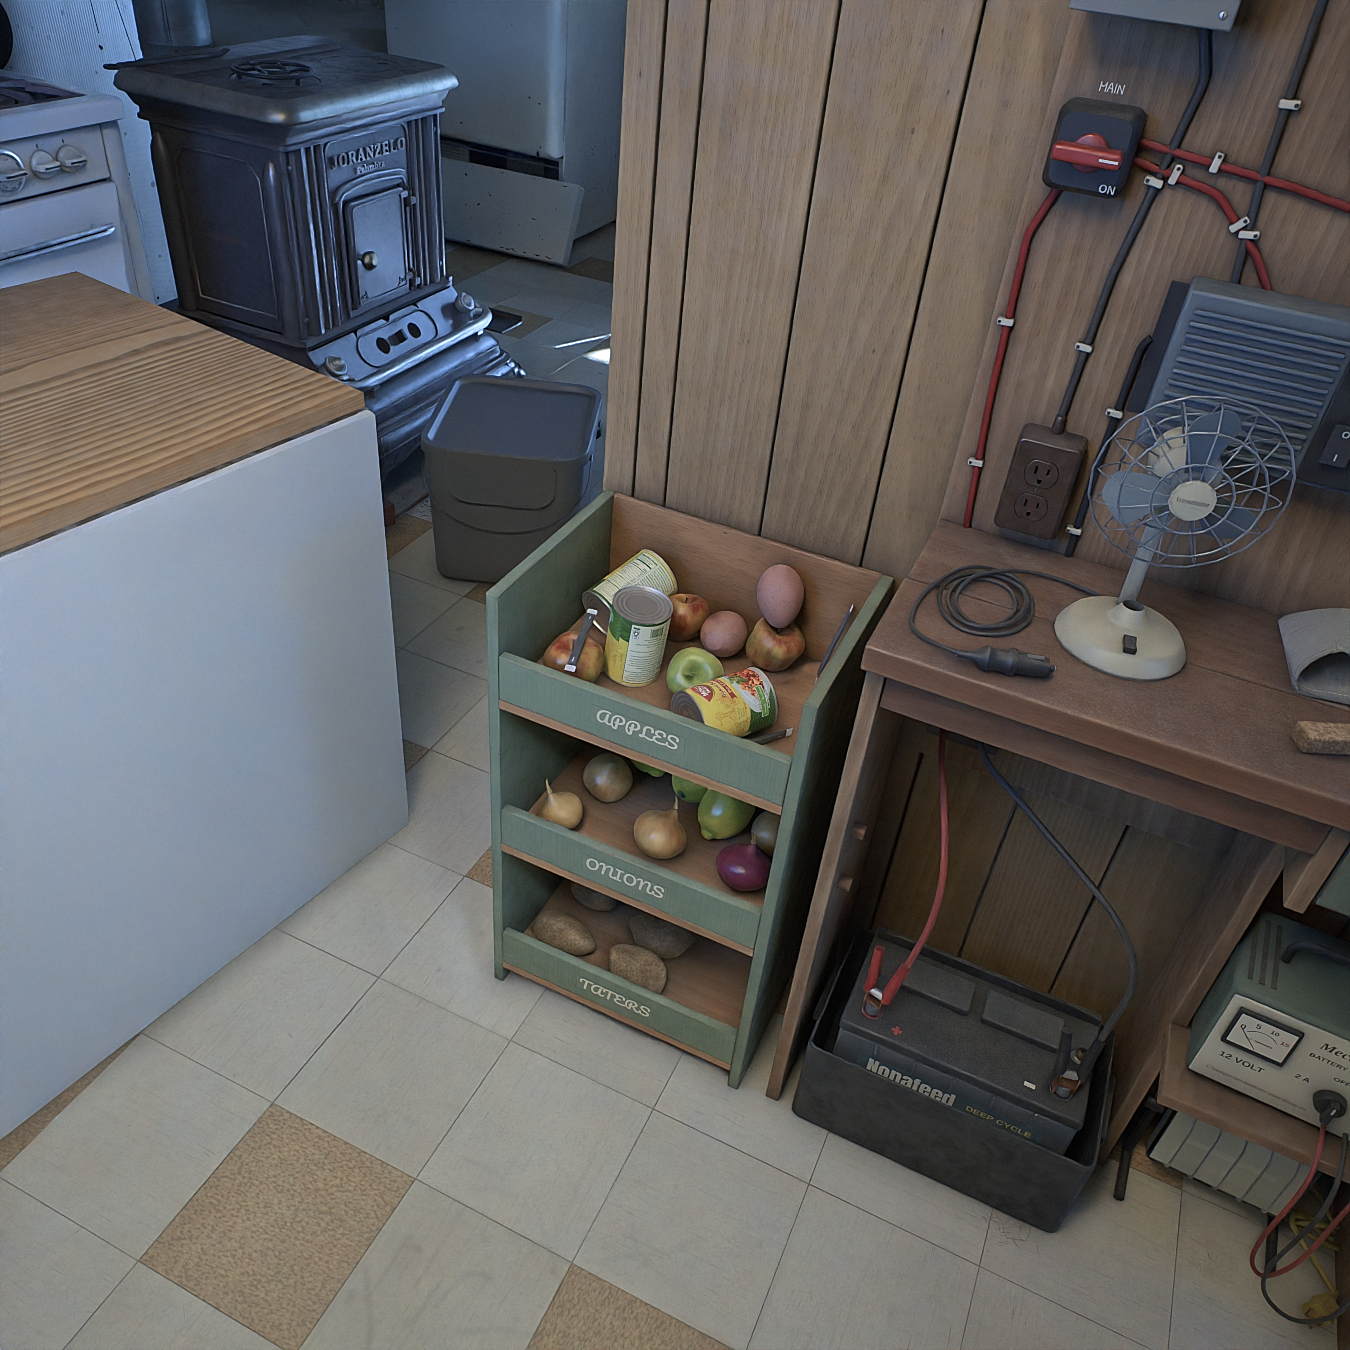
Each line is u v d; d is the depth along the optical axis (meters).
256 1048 1.547
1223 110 0.962
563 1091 1.536
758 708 1.279
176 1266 1.315
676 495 1.437
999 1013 1.437
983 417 1.186
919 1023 1.428
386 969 1.669
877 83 1.083
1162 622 1.092
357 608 1.571
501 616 1.271
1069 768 1.066
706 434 1.370
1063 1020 1.438
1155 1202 1.486
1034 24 1.004
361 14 4.624
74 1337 1.248
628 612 1.329
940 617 1.109
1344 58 0.911
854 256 1.179
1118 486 0.997
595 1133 1.491
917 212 1.130
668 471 1.423
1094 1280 1.397
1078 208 1.049
